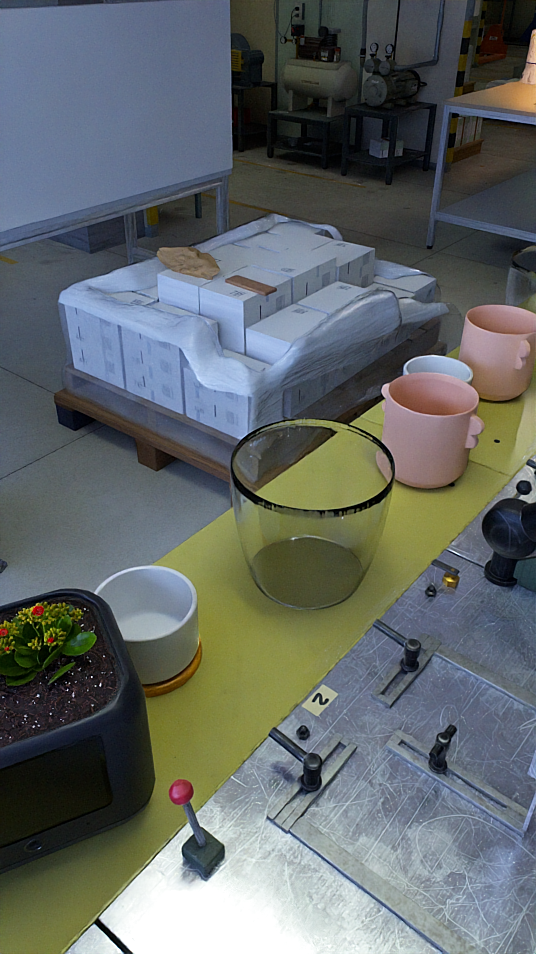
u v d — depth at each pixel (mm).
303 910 671
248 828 732
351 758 796
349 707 849
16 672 688
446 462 1245
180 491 2586
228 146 3293
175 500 2544
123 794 736
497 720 838
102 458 2742
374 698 857
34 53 2446
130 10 2666
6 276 4188
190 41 2923
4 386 3168
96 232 4476
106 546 2346
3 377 3232
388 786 771
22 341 3522
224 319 2507
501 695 866
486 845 722
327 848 711
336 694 863
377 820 741
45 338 3552
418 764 785
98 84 2672
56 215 2732
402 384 1307
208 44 2998
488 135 7482
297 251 2817
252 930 657
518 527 951
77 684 702
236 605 1060
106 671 718
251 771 782
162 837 785
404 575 1116
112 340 2591
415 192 5739
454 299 4025
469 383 1413
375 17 6048
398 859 710
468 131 6599
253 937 653
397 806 753
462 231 4979
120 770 715
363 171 6240
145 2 2702
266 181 5933
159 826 795
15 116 2473
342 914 669
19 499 2534
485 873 701
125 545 2351
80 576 2234
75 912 724
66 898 734
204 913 668
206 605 1059
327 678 882
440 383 1316
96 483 2616
